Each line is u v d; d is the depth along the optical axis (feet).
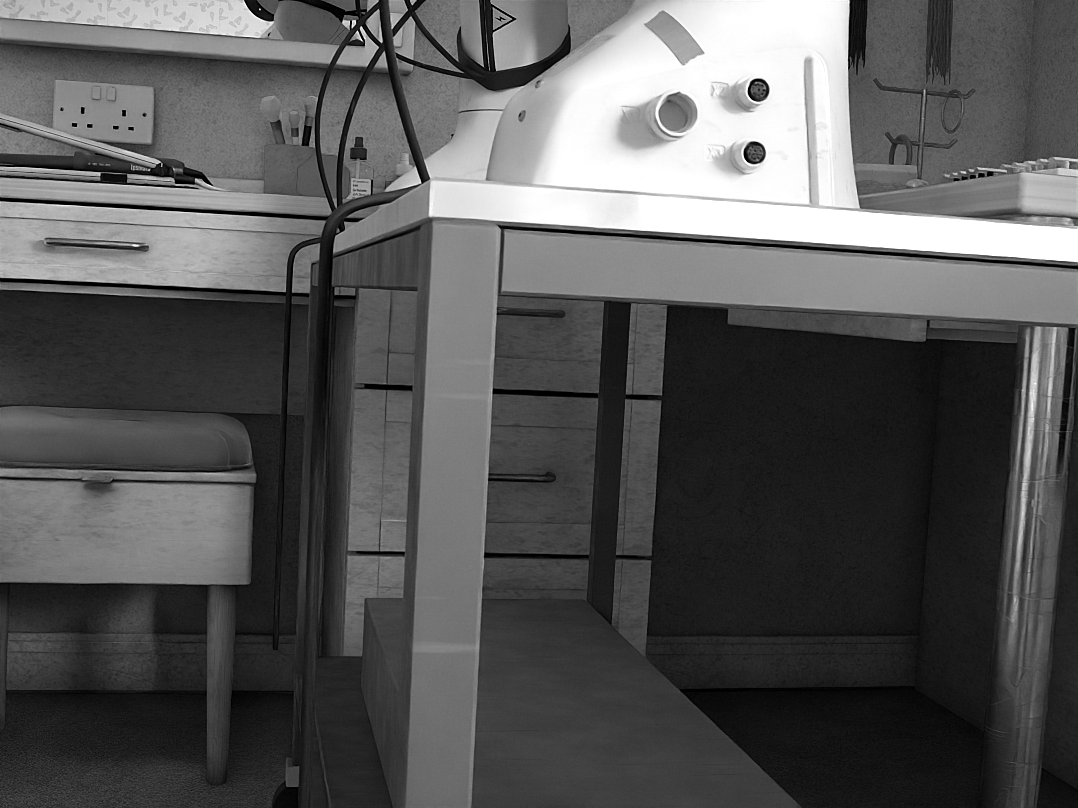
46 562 5.405
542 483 5.706
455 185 1.620
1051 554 3.442
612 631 4.478
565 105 2.114
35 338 6.619
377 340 5.503
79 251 5.245
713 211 1.690
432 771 1.679
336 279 3.503
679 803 2.950
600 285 1.673
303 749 2.271
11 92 6.597
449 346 1.636
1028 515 3.440
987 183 3.240
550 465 5.706
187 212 5.307
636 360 5.732
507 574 5.701
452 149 4.408
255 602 7.066
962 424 7.414
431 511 1.650
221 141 6.824
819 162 2.166
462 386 1.644
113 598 6.915
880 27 7.484
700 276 1.698
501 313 5.487
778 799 3.003
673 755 3.267
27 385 6.631
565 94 2.118
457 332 1.637
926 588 7.740
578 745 3.304
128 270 5.280
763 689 7.628
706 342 7.440
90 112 6.577
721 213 1.692
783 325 4.834
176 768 5.897
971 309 1.780
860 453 7.686
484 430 1.654
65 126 6.559
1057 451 3.417
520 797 2.936
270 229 5.377
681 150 2.145
